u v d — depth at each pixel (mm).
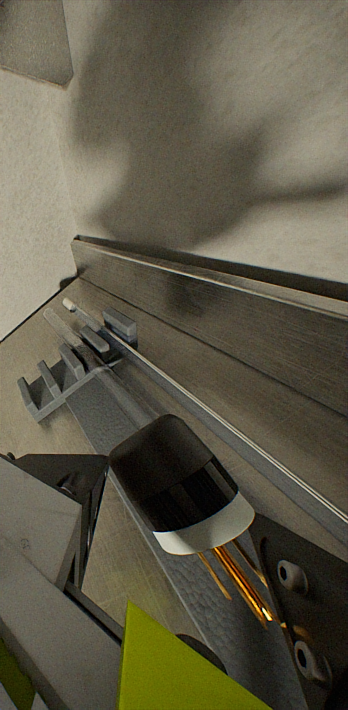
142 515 75
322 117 115
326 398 151
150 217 260
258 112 137
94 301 393
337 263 137
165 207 234
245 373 196
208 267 223
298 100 120
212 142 167
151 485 69
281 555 54
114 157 264
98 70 225
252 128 143
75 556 51
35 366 387
